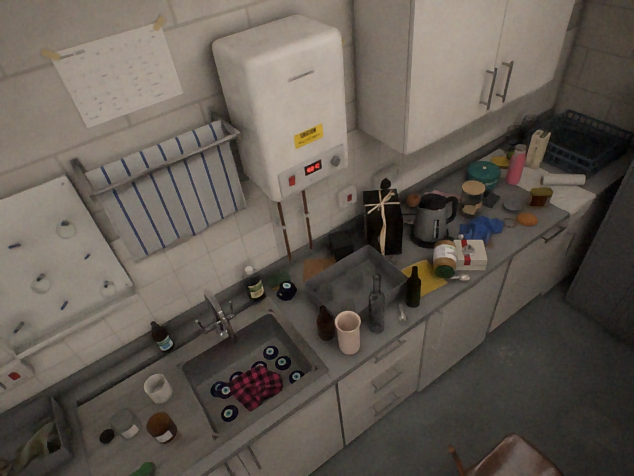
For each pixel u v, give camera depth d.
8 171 1.169
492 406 2.363
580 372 2.452
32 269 1.334
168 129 1.363
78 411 1.611
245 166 1.538
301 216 1.927
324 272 1.877
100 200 1.260
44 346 1.453
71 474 1.452
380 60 1.515
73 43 1.097
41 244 1.308
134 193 1.307
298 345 1.723
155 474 1.423
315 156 1.444
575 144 2.515
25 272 1.326
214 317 1.730
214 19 1.263
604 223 2.307
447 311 1.995
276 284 1.926
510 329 2.694
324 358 1.672
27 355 1.505
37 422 1.594
